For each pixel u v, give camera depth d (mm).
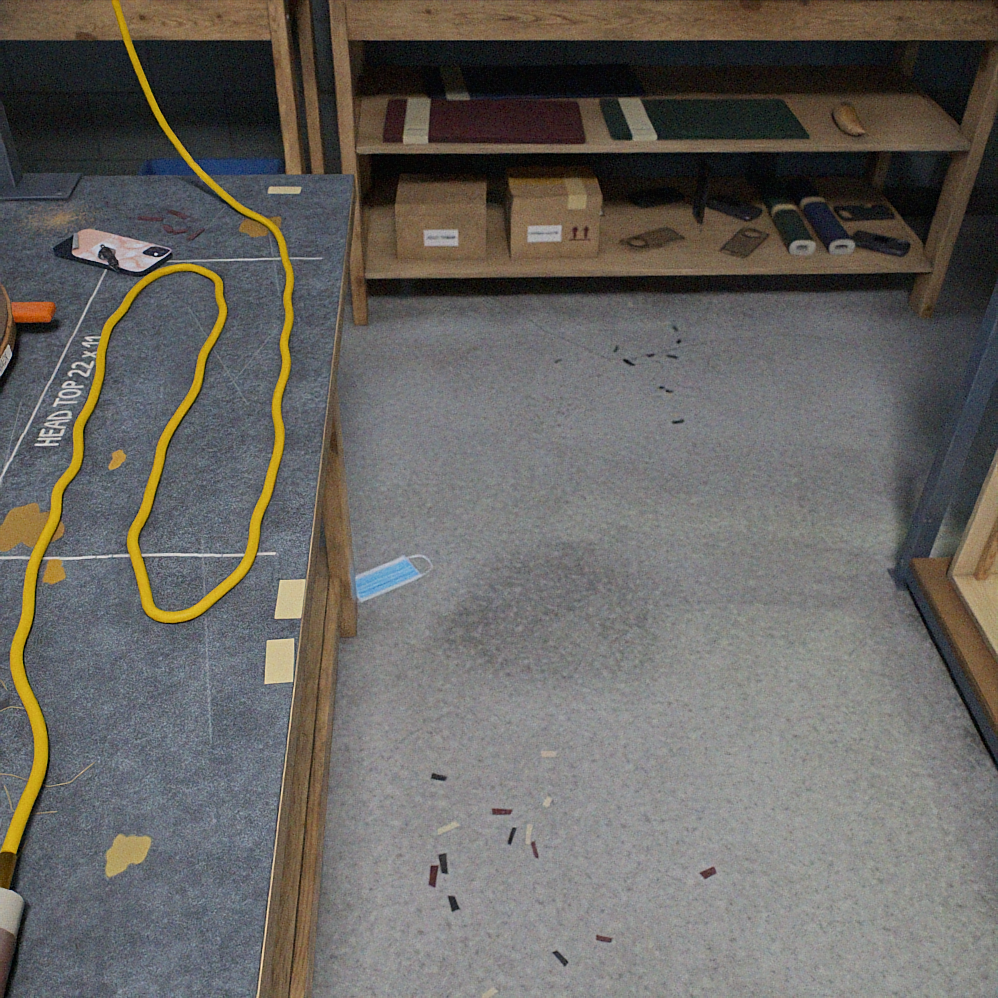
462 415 2608
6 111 3160
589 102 2873
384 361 2791
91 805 744
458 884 1644
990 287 3154
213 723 801
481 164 3340
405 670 1975
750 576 2184
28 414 1104
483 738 1858
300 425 1096
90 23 2398
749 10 2454
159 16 2396
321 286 1323
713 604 2120
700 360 2819
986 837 1722
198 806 745
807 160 3387
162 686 828
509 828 1721
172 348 1207
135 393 1136
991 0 2468
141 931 674
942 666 2003
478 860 1676
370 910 1609
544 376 2748
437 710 1904
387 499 2356
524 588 2147
